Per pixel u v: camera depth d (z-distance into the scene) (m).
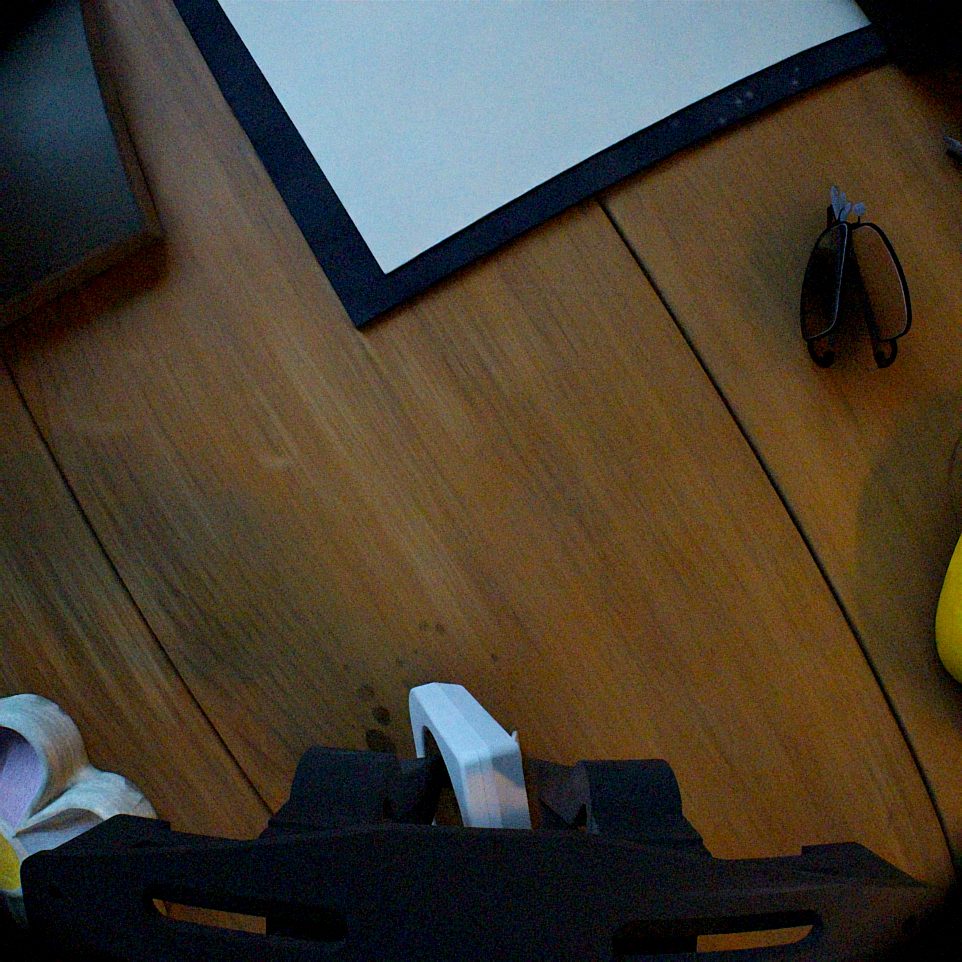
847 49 0.208
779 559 0.216
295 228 0.217
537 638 0.219
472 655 0.219
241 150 0.216
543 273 0.215
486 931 0.072
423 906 0.073
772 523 0.216
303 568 0.219
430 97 0.211
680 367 0.215
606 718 0.219
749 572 0.217
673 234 0.214
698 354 0.217
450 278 0.216
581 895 0.072
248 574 0.220
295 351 0.218
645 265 0.216
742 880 0.072
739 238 0.214
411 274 0.213
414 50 0.210
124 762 0.223
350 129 0.211
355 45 0.211
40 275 0.203
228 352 0.218
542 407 0.217
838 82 0.211
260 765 0.222
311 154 0.213
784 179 0.213
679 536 0.217
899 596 0.216
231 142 0.216
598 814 0.109
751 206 0.213
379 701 0.220
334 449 0.218
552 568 0.218
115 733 0.222
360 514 0.219
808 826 0.218
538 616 0.218
